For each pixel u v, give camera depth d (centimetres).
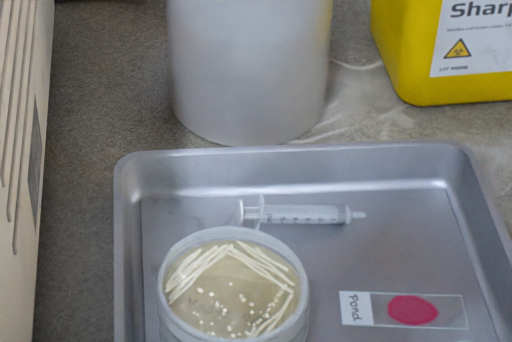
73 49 92.3
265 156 75.4
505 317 65.8
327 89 85.3
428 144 74.5
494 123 80.6
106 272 72.2
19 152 63.0
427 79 80.4
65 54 91.9
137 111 85.1
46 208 77.4
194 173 76.4
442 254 70.5
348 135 80.9
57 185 79.2
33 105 71.6
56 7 97.6
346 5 94.1
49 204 77.7
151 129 83.3
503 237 67.3
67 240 74.8
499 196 74.7
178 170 76.4
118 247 69.3
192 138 82.1
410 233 72.2
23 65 66.2
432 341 65.2
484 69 79.8
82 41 93.1
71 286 71.5
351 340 65.7
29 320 63.7
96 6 97.2
